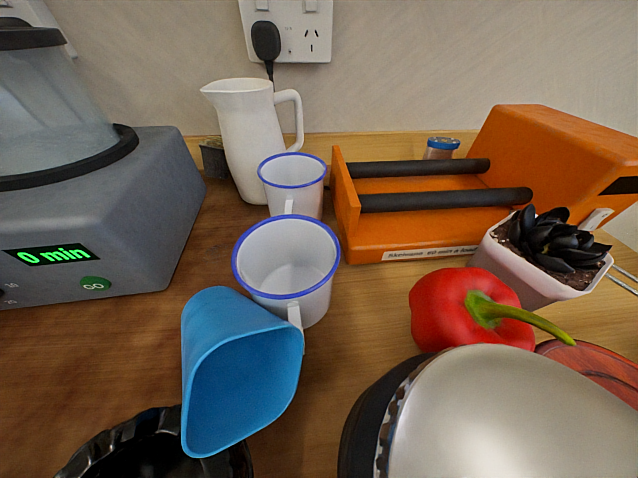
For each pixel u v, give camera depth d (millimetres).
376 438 80
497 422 65
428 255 236
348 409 156
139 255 177
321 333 194
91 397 158
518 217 177
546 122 228
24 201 148
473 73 342
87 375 167
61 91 304
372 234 229
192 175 285
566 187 207
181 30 272
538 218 180
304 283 229
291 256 234
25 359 174
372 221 244
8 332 189
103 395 159
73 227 139
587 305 217
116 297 215
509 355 78
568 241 151
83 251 154
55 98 309
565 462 59
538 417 66
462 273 158
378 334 194
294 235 209
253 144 255
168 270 213
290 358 138
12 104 309
